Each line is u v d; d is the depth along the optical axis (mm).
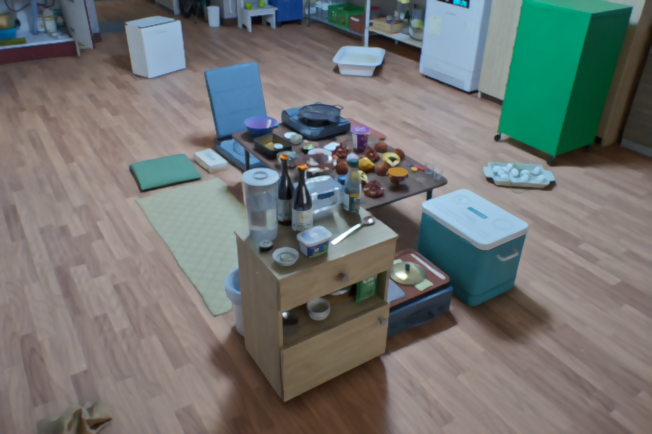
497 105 4589
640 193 3320
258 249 1752
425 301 2251
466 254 2330
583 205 3185
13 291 2449
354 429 1862
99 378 2033
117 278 2539
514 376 2073
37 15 5584
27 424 1859
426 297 2265
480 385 2034
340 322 1901
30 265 2613
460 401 1970
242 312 2035
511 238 2309
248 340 2069
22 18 5591
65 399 1950
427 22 4952
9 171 3433
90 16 5976
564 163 3659
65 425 1780
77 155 3644
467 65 4691
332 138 3134
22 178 3357
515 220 2392
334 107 3246
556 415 1925
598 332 2284
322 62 5583
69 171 3446
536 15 3403
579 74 3314
